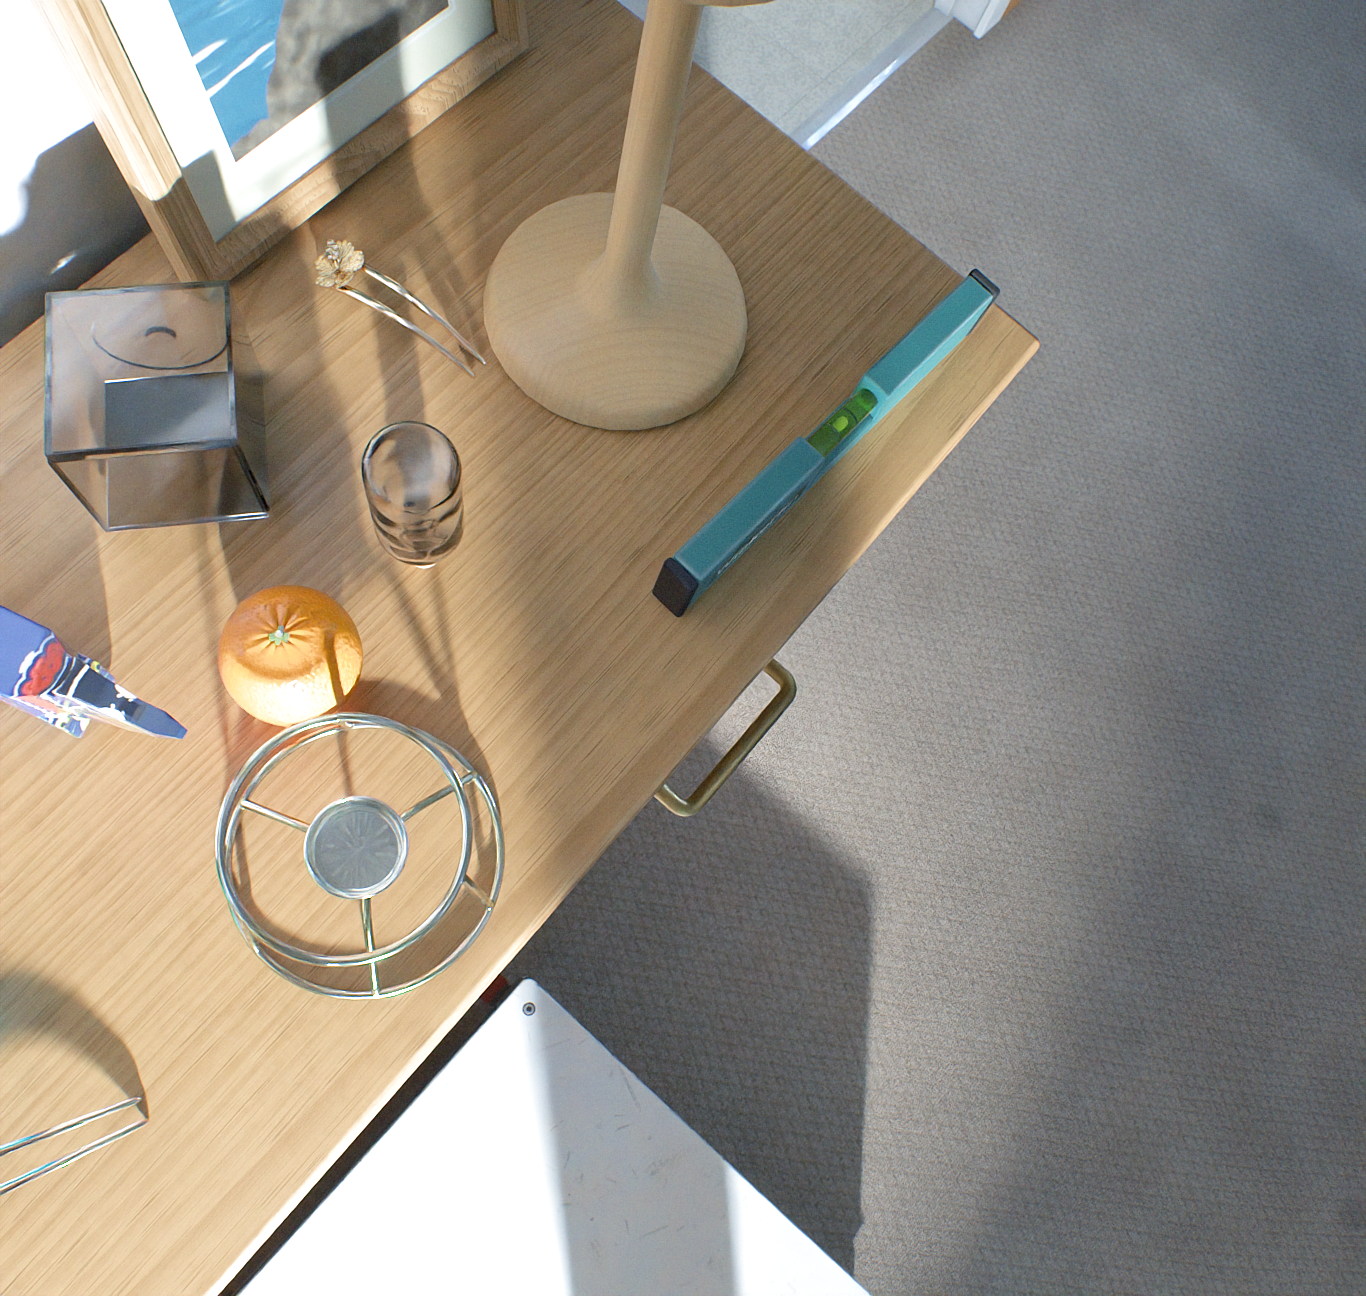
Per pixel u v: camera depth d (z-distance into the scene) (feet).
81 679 1.323
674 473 1.858
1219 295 5.428
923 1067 4.145
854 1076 4.098
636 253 1.709
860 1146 4.029
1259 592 4.968
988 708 4.602
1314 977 4.481
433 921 1.363
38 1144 1.436
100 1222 1.421
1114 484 5.011
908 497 1.920
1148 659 4.782
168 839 1.573
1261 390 5.299
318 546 1.730
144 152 1.538
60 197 1.707
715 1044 4.057
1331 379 5.389
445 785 1.655
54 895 1.528
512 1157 2.948
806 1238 2.998
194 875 1.565
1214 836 4.593
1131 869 4.495
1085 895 4.434
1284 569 5.024
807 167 2.083
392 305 1.869
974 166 5.420
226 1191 1.455
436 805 1.645
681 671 1.761
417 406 1.823
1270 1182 4.211
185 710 1.628
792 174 2.073
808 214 2.052
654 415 1.840
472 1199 2.903
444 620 1.727
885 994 4.202
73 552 1.669
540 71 2.055
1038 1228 4.036
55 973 1.499
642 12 2.690
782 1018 4.120
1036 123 5.566
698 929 4.168
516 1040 3.035
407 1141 2.920
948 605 4.709
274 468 1.755
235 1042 1.510
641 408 1.825
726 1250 2.960
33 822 1.551
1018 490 4.924
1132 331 5.277
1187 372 5.259
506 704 1.704
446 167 1.963
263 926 1.559
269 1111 1.492
